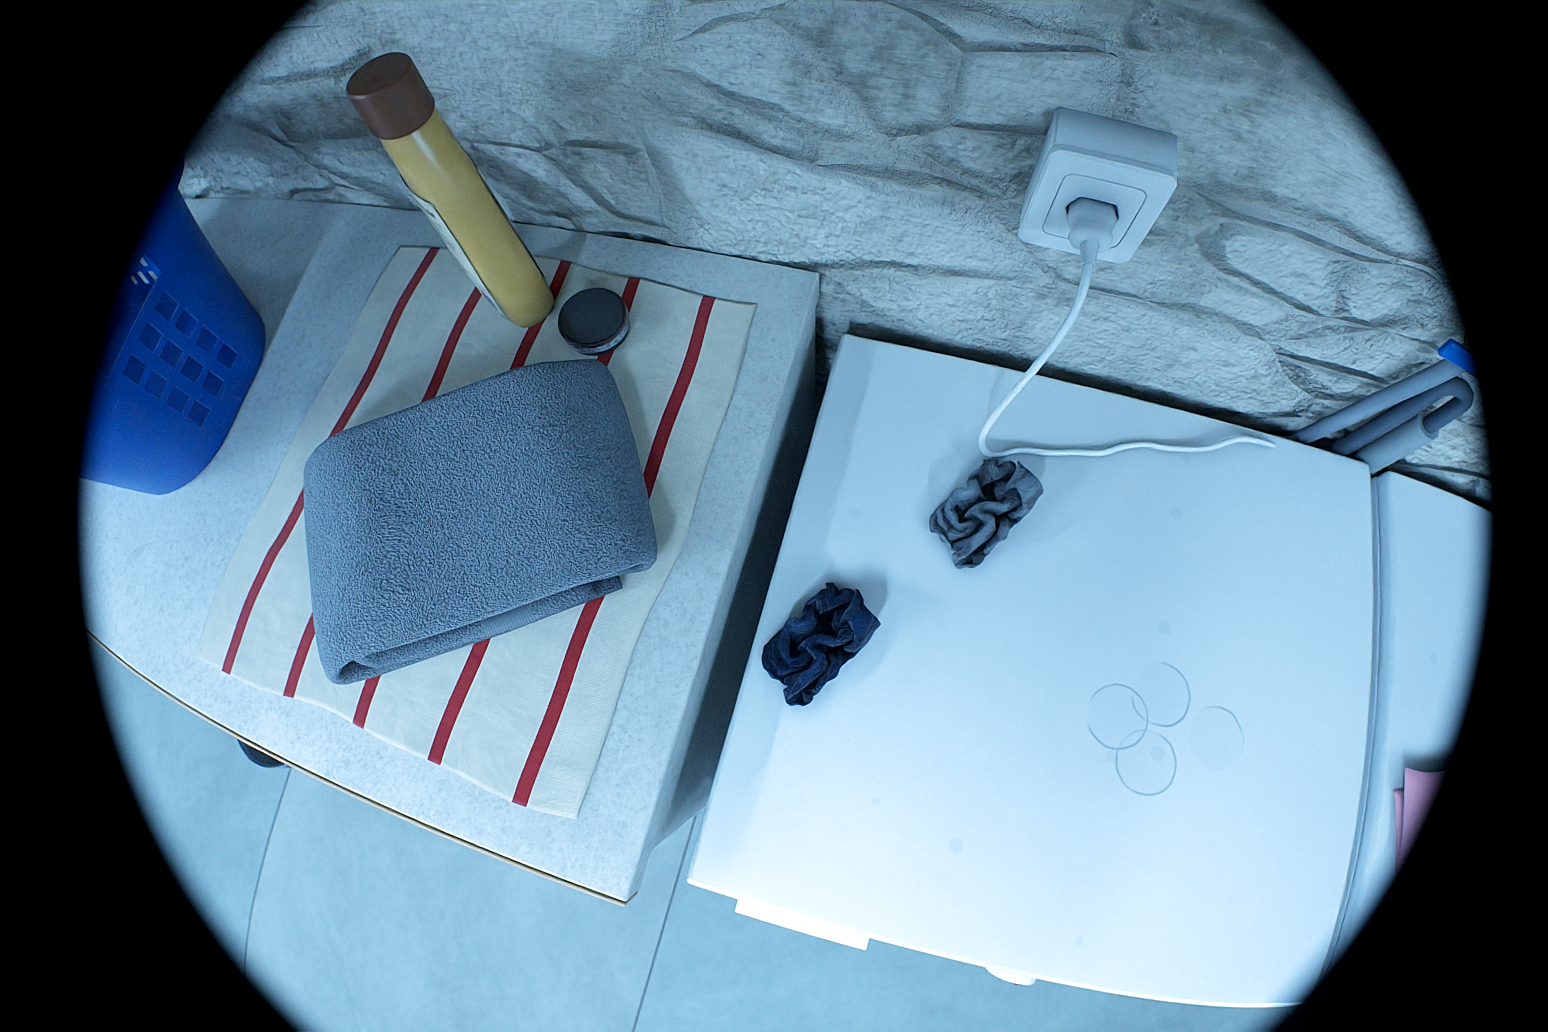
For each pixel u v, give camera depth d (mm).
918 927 479
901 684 541
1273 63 304
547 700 501
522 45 444
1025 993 1148
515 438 519
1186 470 588
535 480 505
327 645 467
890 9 358
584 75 462
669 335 604
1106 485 588
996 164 448
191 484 586
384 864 1279
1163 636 541
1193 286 497
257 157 637
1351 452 627
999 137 426
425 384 602
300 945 1219
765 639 558
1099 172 378
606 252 642
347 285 653
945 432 613
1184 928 464
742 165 517
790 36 394
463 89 498
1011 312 601
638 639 514
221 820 1313
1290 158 359
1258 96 329
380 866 1277
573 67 457
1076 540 573
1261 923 458
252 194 717
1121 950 463
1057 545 572
